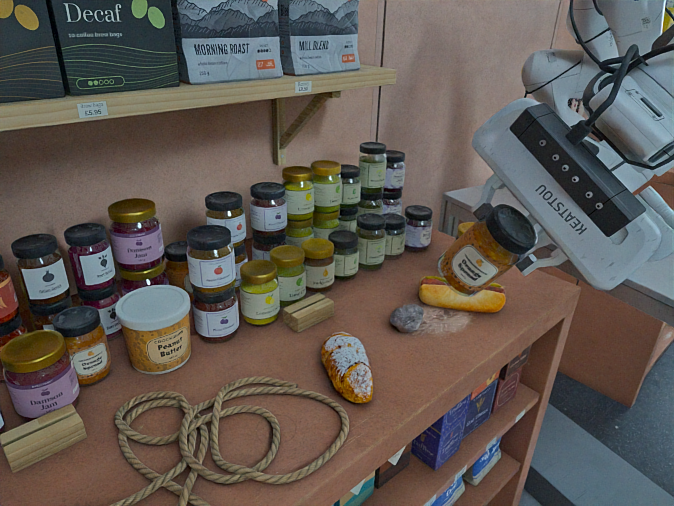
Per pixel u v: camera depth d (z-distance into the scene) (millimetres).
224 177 1040
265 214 909
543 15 1669
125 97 639
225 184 1048
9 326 671
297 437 625
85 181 854
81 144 829
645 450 1840
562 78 1189
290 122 1107
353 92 1204
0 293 648
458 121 1547
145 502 539
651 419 1980
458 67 1452
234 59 749
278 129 1064
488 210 525
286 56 832
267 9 756
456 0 1344
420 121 1420
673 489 1694
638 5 812
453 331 836
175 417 648
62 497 541
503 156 502
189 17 694
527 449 1142
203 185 1013
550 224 483
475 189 1459
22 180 788
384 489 851
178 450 602
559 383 2153
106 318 765
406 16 1237
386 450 644
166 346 701
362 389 663
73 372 644
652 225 438
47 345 618
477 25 1444
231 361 751
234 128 1016
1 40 548
